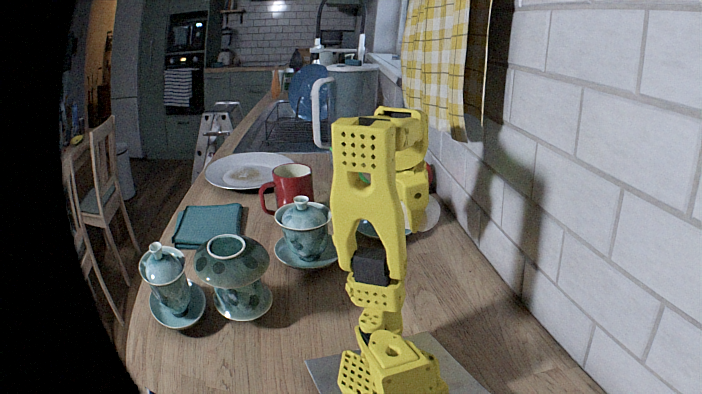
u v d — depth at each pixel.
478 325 0.449
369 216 0.299
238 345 0.276
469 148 0.656
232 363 0.243
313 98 0.786
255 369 0.256
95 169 0.653
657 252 0.300
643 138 0.316
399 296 0.325
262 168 0.786
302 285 0.439
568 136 0.408
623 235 0.336
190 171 2.426
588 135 0.380
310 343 0.337
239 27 3.121
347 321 0.398
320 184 0.787
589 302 0.376
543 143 0.455
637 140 0.322
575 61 0.396
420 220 0.501
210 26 2.593
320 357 0.322
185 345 0.215
